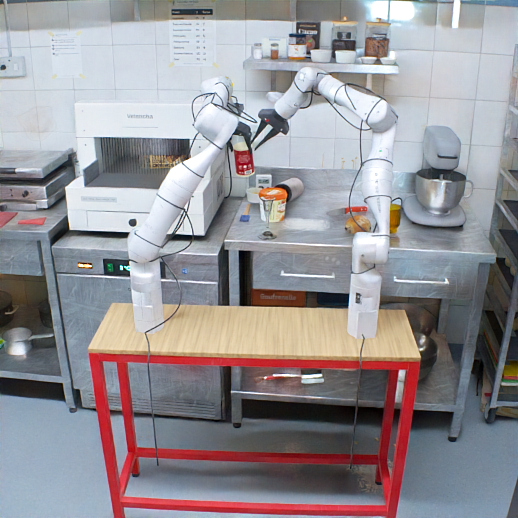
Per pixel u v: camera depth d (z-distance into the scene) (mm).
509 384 2655
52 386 2993
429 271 2311
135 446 2377
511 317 2468
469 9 2534
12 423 2721
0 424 2711
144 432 2696
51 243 2475
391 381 2202
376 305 1912
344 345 1906
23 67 2816
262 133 2818
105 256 2392
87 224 2508
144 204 2443
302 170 2892
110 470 2074
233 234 2389
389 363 1858
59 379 2732
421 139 2786
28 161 2654
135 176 2569
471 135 2754
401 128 2777
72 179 2862
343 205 2712
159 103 2443
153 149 2820
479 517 2241
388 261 2313
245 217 2533
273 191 2516
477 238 2375
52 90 2876
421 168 2664
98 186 2442
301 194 2848
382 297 3128
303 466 2513
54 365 2805
